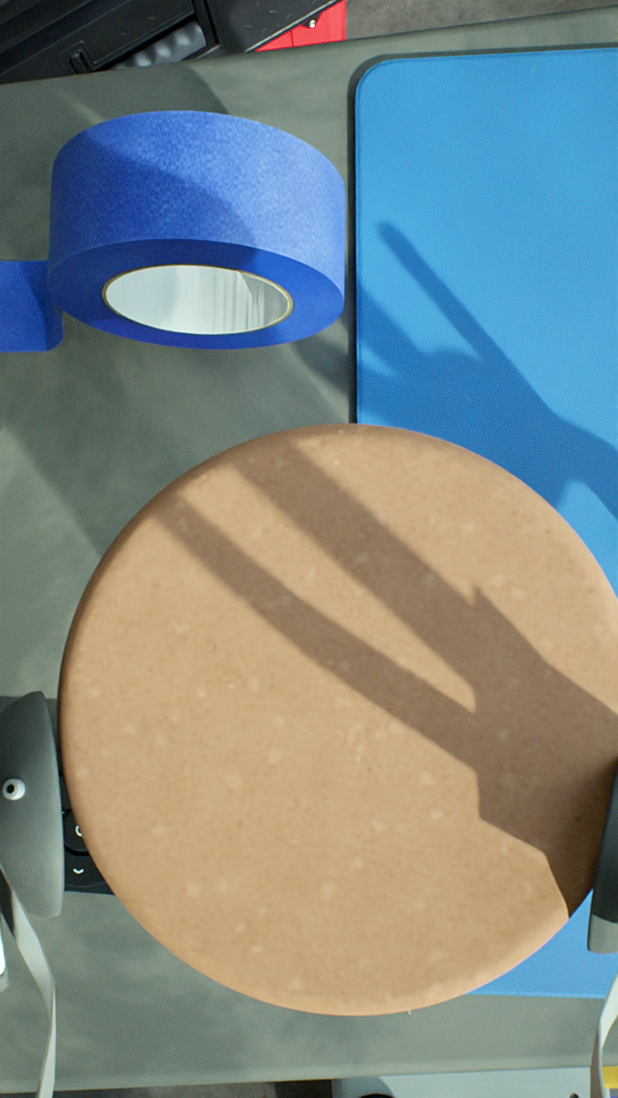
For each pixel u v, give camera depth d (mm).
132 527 157
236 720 151
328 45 323
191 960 149
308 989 146
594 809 145
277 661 151
